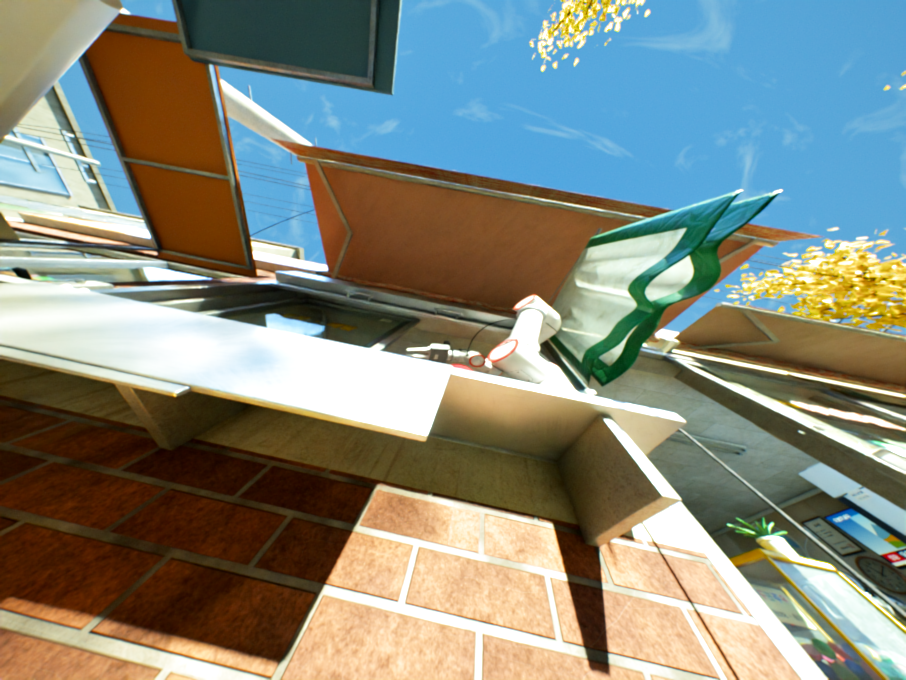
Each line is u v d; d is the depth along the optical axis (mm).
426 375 377
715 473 2554
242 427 447
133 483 325
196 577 251
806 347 1823
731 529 2979
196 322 408
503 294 1943
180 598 236
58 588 228
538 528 367
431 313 1383
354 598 258
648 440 446
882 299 3148
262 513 319
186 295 1055
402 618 250
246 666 206
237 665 206
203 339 357
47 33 364
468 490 407
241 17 878
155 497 314
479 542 333
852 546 2164
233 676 200
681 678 246
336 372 336
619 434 375
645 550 365
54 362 255
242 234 1327
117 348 296
